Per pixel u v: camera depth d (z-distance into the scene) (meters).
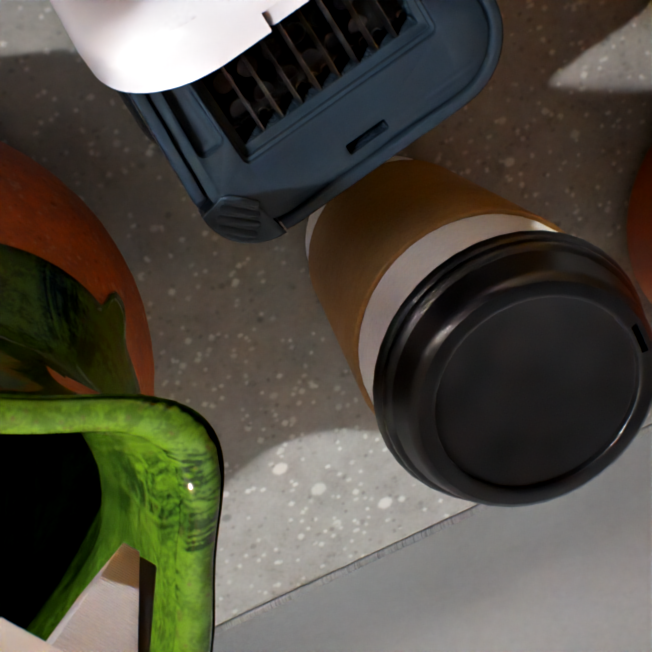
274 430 0.466
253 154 0.350
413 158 0.446
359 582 0.555
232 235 0.353
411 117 0.356
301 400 0.465
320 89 0.351
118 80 0.261
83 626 0.117
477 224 0.368
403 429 0.356
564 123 0.455
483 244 0.353
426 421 0.352
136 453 0.276
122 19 0.256
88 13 0.262
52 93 0.408
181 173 0.344
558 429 0.365
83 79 0.409
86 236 0.349
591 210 0.469
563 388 0.360
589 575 0.522
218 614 0.485
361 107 0.351
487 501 0.366
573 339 0.355
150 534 0.286
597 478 0.564
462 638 0.515
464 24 0.351
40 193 0.345
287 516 0.479
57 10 0.273
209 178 0.347
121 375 0.332
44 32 0.402
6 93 0.405
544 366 0.357
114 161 0.420
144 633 0.124
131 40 0.255
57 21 0.401
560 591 0.520
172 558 0.280
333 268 0.401
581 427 0.366
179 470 0.270
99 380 0.319
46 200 0.344
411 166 0.418
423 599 0.537
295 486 0.476
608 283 0.351
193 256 0.437
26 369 0.281
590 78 0.452
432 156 0.447
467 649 0.510
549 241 0.354
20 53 0.402
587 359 0.359
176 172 0.344
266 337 0.454
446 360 0.347
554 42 0.445
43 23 0.401
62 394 0.267
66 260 0.335
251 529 0.477
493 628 0.515
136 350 0.351
